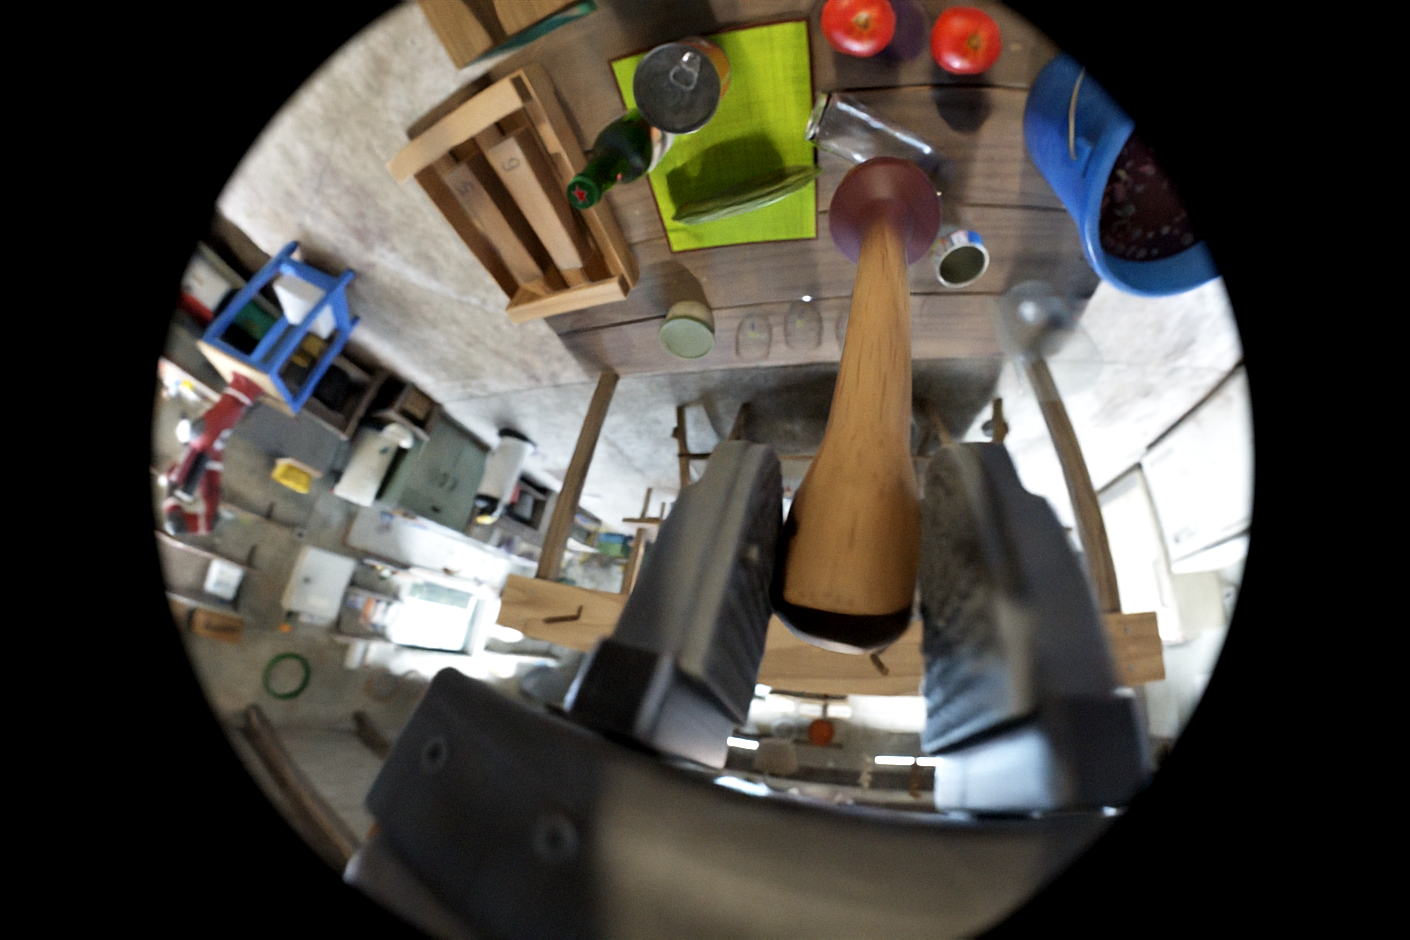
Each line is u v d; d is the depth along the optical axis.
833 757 3.623
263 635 1.498
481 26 0.261
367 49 0.539
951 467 0.054
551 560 0.563
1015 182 0.295
